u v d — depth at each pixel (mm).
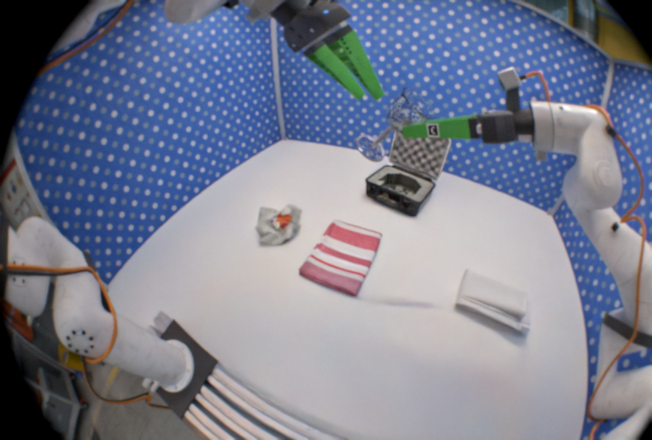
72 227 270
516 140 219
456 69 612
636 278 81
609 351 112
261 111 968
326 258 582
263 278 538
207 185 847
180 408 242
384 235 660
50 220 168
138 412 607
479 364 378
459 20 438
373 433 291
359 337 440
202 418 246
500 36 407
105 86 214
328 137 1119
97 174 331
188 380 285
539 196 790
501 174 838
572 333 377
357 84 299
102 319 135
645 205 166
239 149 950
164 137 546
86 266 144
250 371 368
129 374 786
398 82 762
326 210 737
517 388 315
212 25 428
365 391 356
